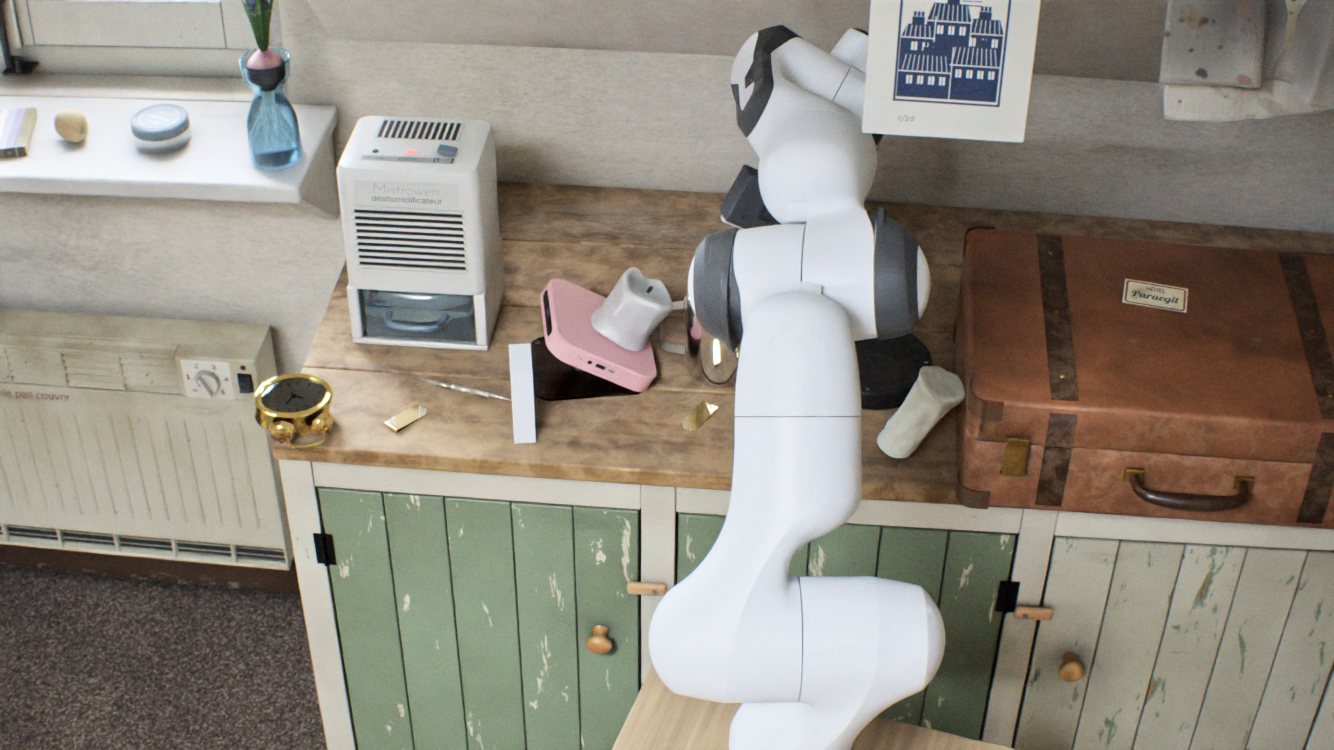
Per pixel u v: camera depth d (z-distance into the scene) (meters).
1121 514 2.031
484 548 2.237
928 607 1.583
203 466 2.826
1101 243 2.197
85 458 2.844
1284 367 2.001
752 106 1.846
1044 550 2.141
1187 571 2.138
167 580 3.158
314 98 2.556
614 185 2.590
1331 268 2.156
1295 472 1.963
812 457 1.565
